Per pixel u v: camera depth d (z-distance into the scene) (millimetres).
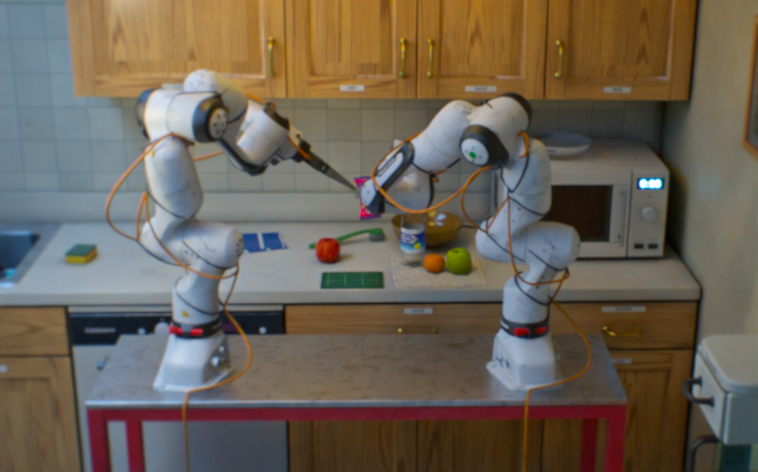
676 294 3455
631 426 3601
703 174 3453
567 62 3512
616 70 3535
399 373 2973
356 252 3665
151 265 3517
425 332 3443
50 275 3422
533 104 3875
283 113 3819
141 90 3438
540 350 2925
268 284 3396
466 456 3589
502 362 2984
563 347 3144
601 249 3628
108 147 3810
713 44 3348
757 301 2970
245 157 3022
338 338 3164
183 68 3432
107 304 3347
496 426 3564
